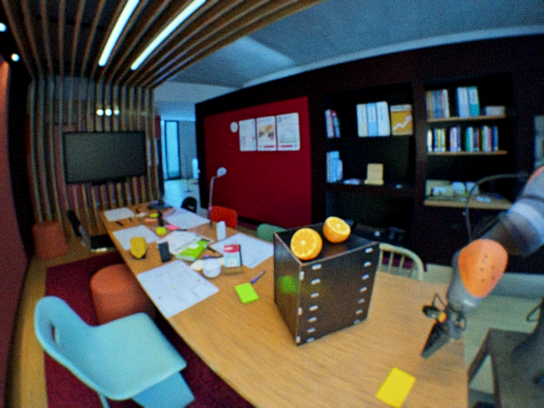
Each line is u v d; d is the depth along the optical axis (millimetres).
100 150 3121
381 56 1662
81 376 378
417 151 1518
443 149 1517
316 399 358
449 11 1571
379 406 290
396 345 477
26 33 1520
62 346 475
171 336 1217
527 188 332
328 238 706
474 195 1333
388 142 2031
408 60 1499
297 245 634
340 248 662
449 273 1330
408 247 1557
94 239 1925
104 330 787
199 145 3744
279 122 2519
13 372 512
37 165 2536
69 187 4350
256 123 2774
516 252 294
